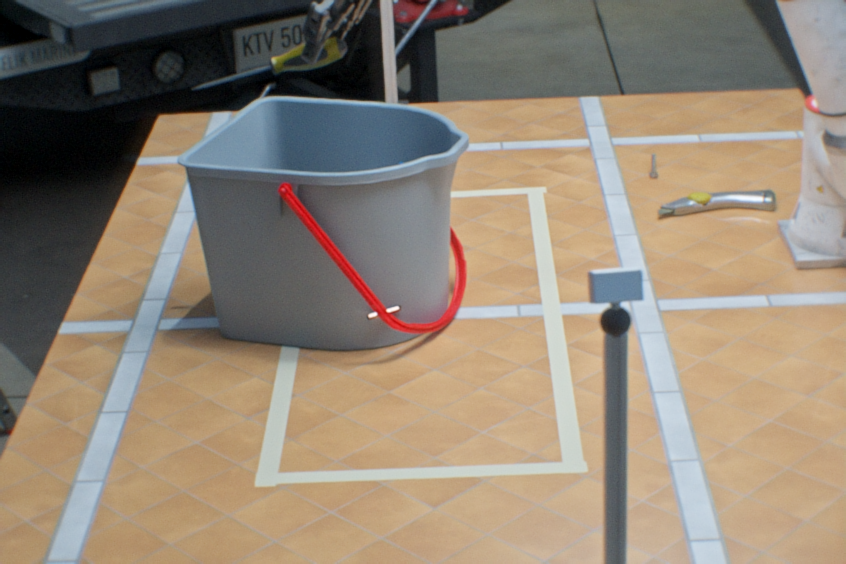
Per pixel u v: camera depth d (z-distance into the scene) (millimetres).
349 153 2502
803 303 2398
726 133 3068
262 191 2250
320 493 1987
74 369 2313
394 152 2477
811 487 1945
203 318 2446
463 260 2481
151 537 1913
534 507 1937
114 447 2108
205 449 2094
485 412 2149
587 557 1837
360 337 2317
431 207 2291
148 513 1961
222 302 2352
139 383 2266
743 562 1812
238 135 2437
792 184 2823
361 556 1860
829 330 2315
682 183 2849
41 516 1964
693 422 2100
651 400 2157
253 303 2335
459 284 2459
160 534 1918
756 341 2296
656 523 1893
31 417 2190
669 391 2177
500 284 2507
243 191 2260
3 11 4210
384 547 1875
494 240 2660
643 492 1955
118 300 2517
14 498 2004
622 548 1513
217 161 2379
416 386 2223
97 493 2007
